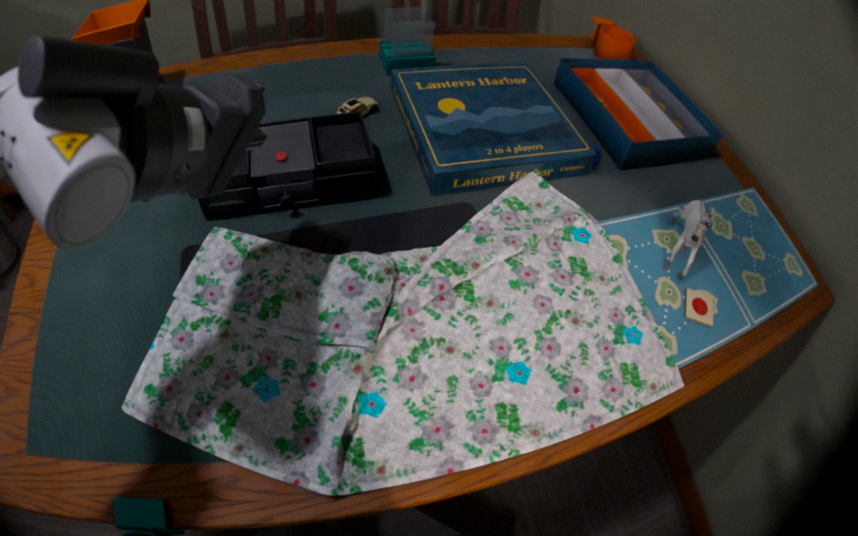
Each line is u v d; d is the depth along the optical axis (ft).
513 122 2.220
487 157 2.030
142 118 0.852
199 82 2.623
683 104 2.540
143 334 1.498
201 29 3.718
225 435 1.271
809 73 1.756
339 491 1.167
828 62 1.589
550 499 3.116
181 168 0.995
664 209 2.053
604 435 1.319
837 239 1.689
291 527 2.504
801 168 1.949
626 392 1.412
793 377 1.979
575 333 1.584
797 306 1.639
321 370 1.445
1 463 1.008
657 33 3.094
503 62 2.905
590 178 2.183
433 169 1.960
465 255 1.753
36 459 1.071
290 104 2.474
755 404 2.307
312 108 2.453
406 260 1.760
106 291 1.603
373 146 2.257
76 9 3.982
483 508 3.092
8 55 3.983
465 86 2.415
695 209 1.728
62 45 0.611
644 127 2.310
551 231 1.876
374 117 2.417
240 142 1.277
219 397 1.349
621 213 2.029
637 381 1.432
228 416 1.311
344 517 1.146
